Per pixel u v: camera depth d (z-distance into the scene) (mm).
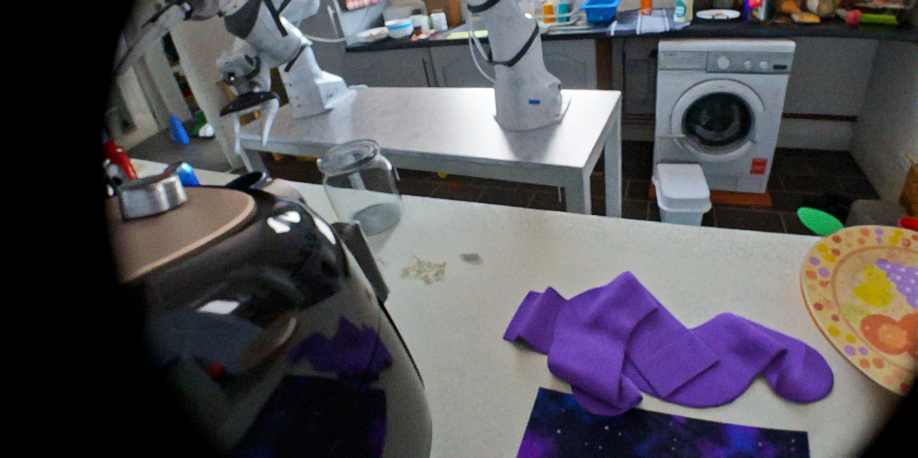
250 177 694
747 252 505
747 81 1711
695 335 405
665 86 1845
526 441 333
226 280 158
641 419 338
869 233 432
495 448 331
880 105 1920
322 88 1136
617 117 993
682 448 310
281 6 974
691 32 1716
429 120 973
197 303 142
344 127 1004
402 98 1160
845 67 2067
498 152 774
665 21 1856
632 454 312
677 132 1904
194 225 185
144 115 4616
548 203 2189
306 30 2469
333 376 203
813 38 2053
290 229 208
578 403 360
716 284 466
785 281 453
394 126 965
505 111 854
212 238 171
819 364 351
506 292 497
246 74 781
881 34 1446
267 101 776
